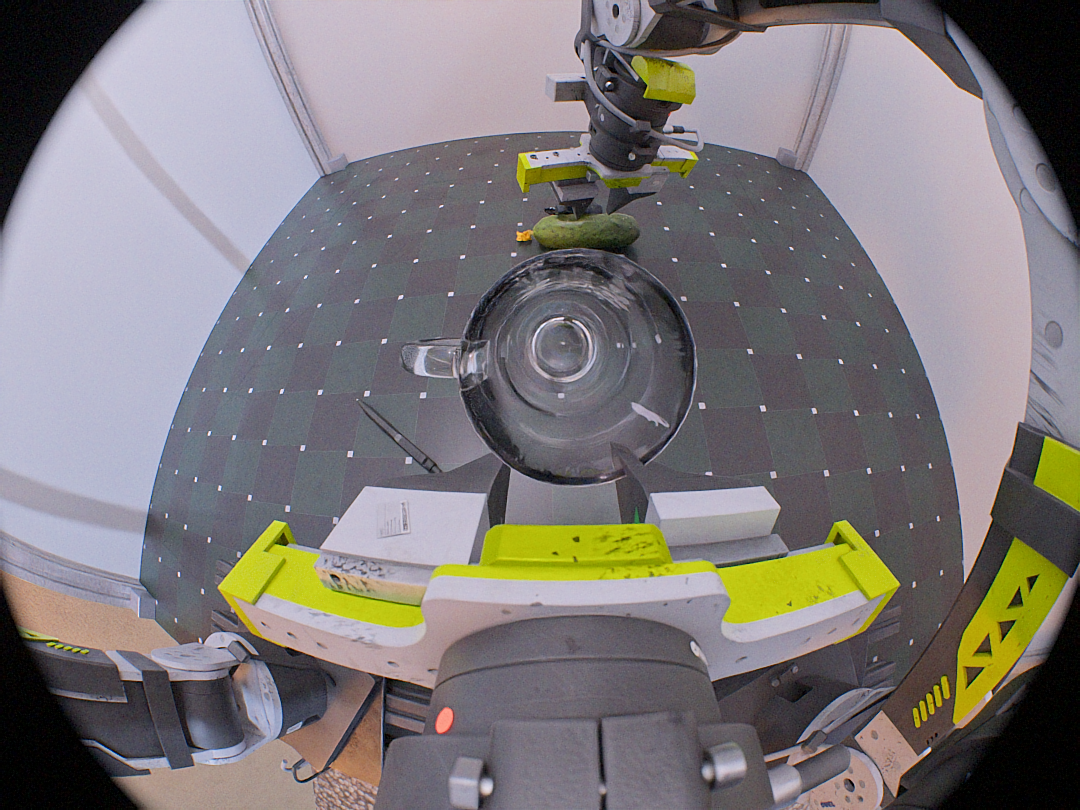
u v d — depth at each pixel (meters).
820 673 0.168
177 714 0.061
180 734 0.054
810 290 0.395
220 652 0.135
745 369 0.348
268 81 0.391
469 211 0.509
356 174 0.653
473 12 0.379
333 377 0.387
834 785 0.061
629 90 0.177
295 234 0.564
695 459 0.312
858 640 0.181
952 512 0.231
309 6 0.277
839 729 0.097
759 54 0.369
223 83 0.283
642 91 0.173
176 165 0.281
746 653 0.058
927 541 0.228
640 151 0.229
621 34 0.132
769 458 0.304
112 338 0.251
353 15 0.336
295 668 0.177
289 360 0.409
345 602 0.067
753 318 0.378
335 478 0.330
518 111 0.602
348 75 0.475
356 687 0.197
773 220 0.468
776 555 0.078
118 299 0.250
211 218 0.409
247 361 0.421
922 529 0.236
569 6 0.365
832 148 0.442
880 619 0.188
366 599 0.069
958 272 0.223
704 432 0.322
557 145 0.606
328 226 0.553
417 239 0.489
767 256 0.427
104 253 0.199
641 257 0.432
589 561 0.056
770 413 0.324
